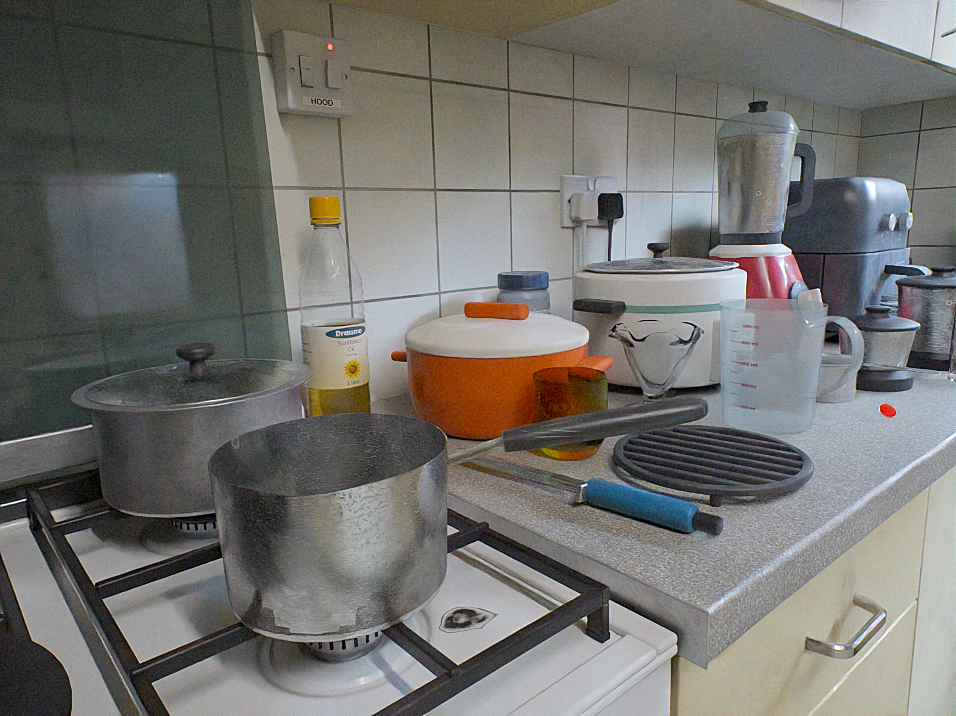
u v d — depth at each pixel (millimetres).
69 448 647
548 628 391
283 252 832
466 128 991
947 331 1001
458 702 382
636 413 412
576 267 1192
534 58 1060
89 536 606
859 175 1915
